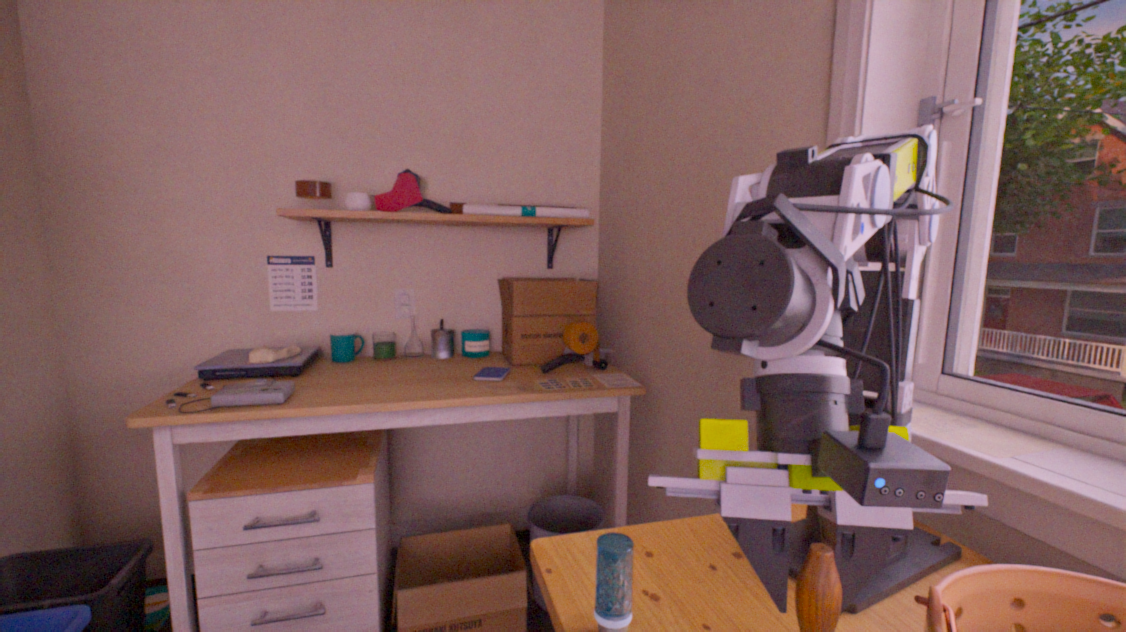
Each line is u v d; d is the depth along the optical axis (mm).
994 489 623
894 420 497
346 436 1588
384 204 1681
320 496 1295
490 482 2053
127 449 1697
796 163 359
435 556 1717
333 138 1734
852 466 253
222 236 1686
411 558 1695
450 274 1900
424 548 1702
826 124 882
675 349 1432
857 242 317
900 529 307
